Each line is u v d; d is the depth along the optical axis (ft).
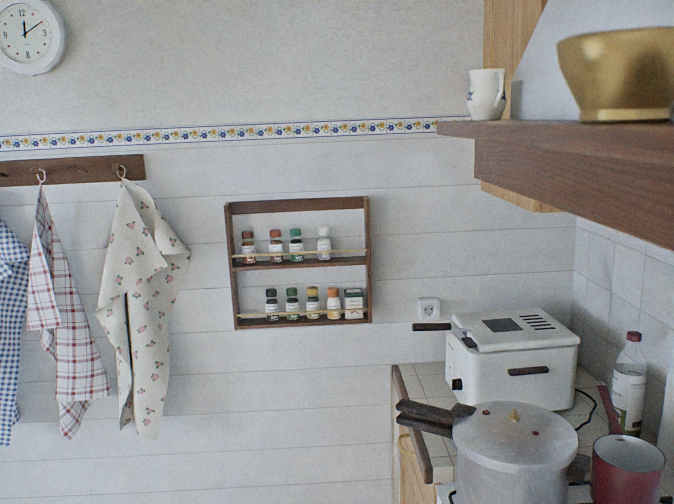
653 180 1.855
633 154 1.569
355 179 5.703
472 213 5.838
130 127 5.482
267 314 5.755
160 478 6.428
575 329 6.052
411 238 5.875
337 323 5.810
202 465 6.409
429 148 5.660
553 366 4.895
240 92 5.475
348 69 5.467
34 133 5.450
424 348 6.178
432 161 5.692
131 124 5.502
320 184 5.700
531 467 3.302
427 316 5.946
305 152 5.617
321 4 5.314
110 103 5.446
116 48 5.328
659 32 1.658
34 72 5.241
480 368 4.831
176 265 5.798
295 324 5.793
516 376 4.882
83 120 5.472
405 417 4.104
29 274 5.497
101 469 6.370
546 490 3.399
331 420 6.340
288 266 5.643
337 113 5.562
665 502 3.899
